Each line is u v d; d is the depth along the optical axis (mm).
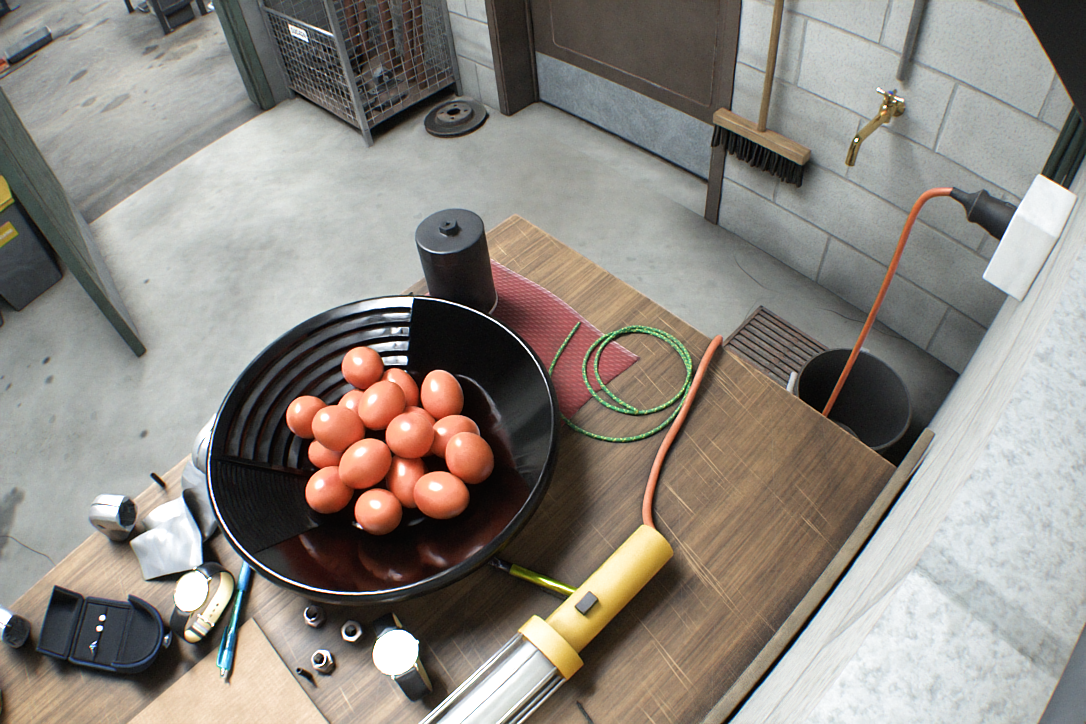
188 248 2314
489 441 671
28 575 1545
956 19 1155
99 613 581
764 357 1827
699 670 544
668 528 627
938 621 161
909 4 1214
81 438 1822
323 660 568
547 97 2628
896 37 1290
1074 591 159
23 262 2128
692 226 2157
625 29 2086
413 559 566
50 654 540
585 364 743
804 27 1452
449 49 2569
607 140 2477
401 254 2175
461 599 599
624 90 2285
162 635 555
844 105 1515
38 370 2014
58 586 576
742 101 1750
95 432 1832
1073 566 164
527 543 628
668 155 2342
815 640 315
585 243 2139
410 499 622
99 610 583
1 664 559
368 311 729
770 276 2004
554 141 2496
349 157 2552
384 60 2735
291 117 2807
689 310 1943
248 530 564
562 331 778
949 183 1421
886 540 348
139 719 528
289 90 2863
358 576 544
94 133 3030
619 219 2198
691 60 1976
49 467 1763
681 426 692
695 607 579
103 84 3427
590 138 2492
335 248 2224
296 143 2664
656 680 542
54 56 3979
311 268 2174
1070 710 126
